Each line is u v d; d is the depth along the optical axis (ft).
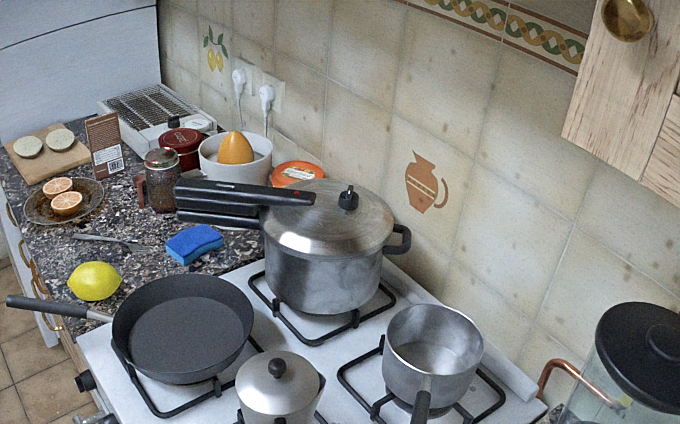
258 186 3.107
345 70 3.400
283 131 4.272
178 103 5.098
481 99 2.692
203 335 3.076
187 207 3.149
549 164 2.549
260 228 3.081
